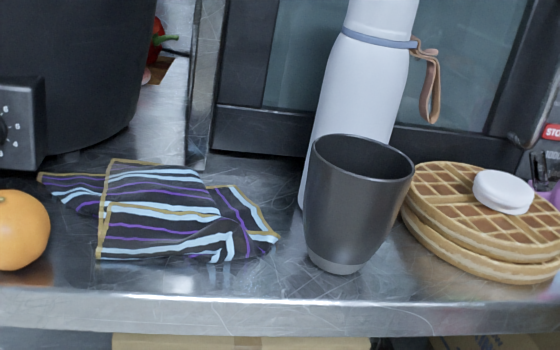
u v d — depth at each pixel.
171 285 0.346
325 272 0.392
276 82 0.515
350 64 0.390
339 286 0.379
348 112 0.403
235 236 0.376
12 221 0.305
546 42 0.523
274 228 0.438
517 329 0.413
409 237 0.465
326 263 0.382
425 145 0.564
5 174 0.436
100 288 0.330
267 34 0.476
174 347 0.779
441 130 0.560
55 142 0.447
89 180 0.450
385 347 1.348
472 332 0.404
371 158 0.405
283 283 0.371
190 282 0.353
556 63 0.496
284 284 0.370
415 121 0.562
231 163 0.541
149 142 0.552
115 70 0.462
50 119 0.431
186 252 0.365
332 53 0.408
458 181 0.514
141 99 0.671
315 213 0.364
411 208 0.473
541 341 0.924
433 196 0.468
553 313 0.412
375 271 0.405
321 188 0.352
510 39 0.530
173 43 0.911
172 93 0.715
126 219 0.391
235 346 0.794
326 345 0.832
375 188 0.334
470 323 0.398
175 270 0.362
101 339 1.118
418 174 0.515
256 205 0.456
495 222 0.446
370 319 0.375
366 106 0.397
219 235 0.379
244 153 0.570
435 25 0.510
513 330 0.413
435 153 0.571
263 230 0.430
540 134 0.525
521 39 0.520
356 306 0.367
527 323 0.412
